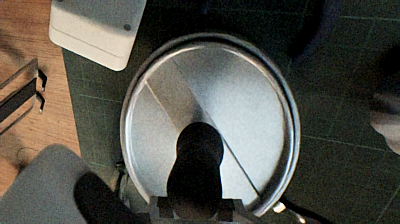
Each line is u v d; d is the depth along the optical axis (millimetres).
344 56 271
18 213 96
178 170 218
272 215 404
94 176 103
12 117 514
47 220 91
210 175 210
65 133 483
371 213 345
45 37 394
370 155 310
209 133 259
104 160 476
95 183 101
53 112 467
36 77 431
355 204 347
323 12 250
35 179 93
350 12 252
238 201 225
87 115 437
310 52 271
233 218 218
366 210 346
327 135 316
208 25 302
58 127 482
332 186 346
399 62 258
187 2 298
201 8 287
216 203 209
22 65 438
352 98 287
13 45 424
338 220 368
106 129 437
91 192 96
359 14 250
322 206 366
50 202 90
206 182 208
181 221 195
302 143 332
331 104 298
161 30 324
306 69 289
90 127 448
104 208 95
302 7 263
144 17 324
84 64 389
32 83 431
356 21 254
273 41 287
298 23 271
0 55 445
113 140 444
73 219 87
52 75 426
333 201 356
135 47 347
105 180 503
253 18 283
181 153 239
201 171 210
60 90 436
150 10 317
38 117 488
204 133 258
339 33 263
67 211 88
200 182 208
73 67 399
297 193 370
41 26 387
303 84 298
